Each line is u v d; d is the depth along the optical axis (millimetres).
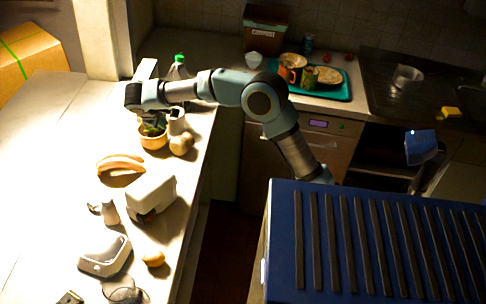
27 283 1086
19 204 1259
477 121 2329
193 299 2131
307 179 974
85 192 1327
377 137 2428
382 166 2261
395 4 1973
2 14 2128
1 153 1397
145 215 1235
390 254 637
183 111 1526
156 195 1222
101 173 1392
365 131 2452
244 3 2045
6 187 1298
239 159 2190
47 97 1641
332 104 1850
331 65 2098
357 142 2053
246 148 2078
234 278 2246
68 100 1641
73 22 2175
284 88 891
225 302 2143
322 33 2146
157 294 1123
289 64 1882
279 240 628
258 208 2482
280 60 1954
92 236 1165
